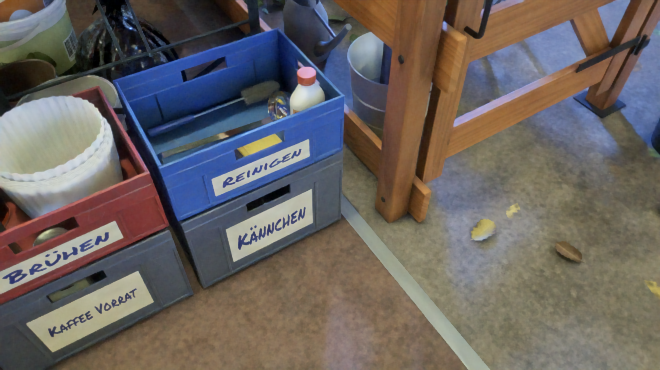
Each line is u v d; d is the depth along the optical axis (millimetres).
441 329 1217
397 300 1267
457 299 1270
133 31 1501
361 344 1193
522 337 1206
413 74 1048
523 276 1313
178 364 1161
